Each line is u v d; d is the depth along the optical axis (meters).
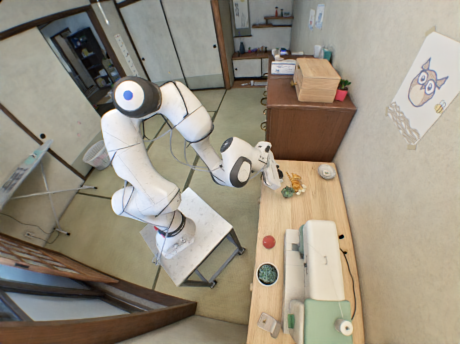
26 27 1.034
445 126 0.273
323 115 0.753
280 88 0.849
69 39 3.272
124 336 0.442
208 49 2.664
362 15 0.555
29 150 1.326
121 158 0.410
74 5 1.444
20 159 1.240
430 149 0.318
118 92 0.319
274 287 0.606
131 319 0.487
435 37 0.260
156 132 2.537
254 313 0.556
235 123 2.435
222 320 1.043
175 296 1.162
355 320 0.490
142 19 2.248
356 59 0.660
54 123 1.596
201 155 0.590
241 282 1.197
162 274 1.271
